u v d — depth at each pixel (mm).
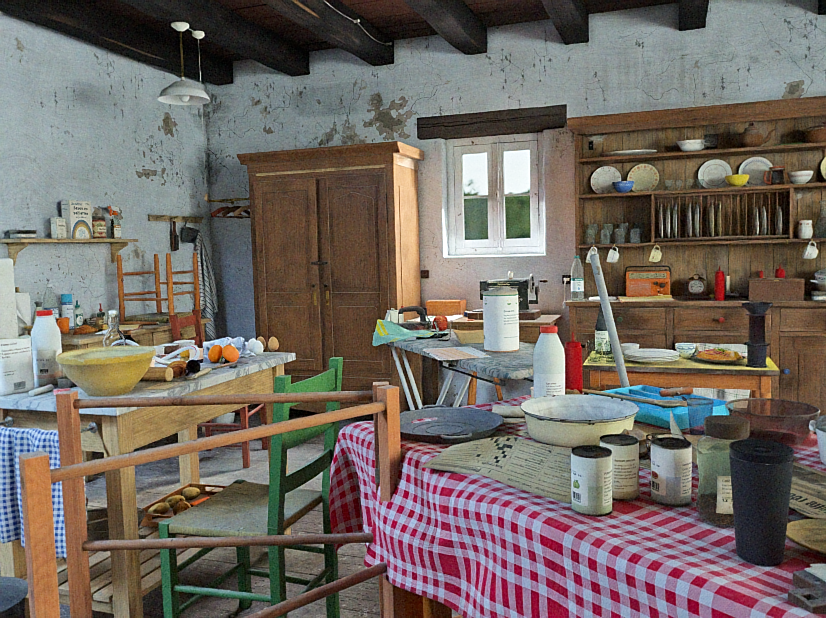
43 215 4385
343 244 5000
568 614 1202
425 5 4025
